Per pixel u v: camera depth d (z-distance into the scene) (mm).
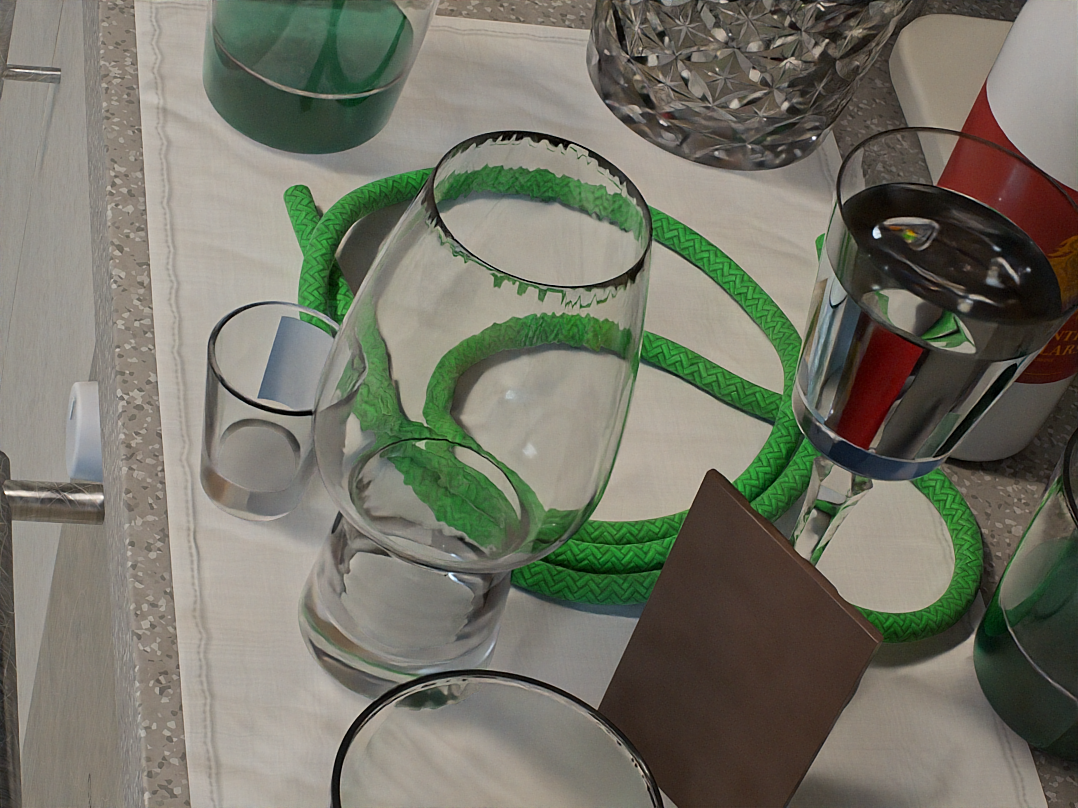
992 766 857
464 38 1043
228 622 821
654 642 792
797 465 908
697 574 765
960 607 888
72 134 1439
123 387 877
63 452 1385
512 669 836
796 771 764
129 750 804
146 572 827
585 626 856
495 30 1051
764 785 777
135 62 988
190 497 851
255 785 782
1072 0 834
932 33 1085
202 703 798
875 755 848
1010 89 856
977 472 950
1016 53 853
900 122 1078
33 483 1105
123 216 931
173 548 835
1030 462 961
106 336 911
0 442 1761
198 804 772
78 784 1156
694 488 909
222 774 782
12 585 1070
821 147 1052
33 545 1512
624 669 808
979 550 909
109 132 959
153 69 986
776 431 914
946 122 1046
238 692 804
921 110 1052
